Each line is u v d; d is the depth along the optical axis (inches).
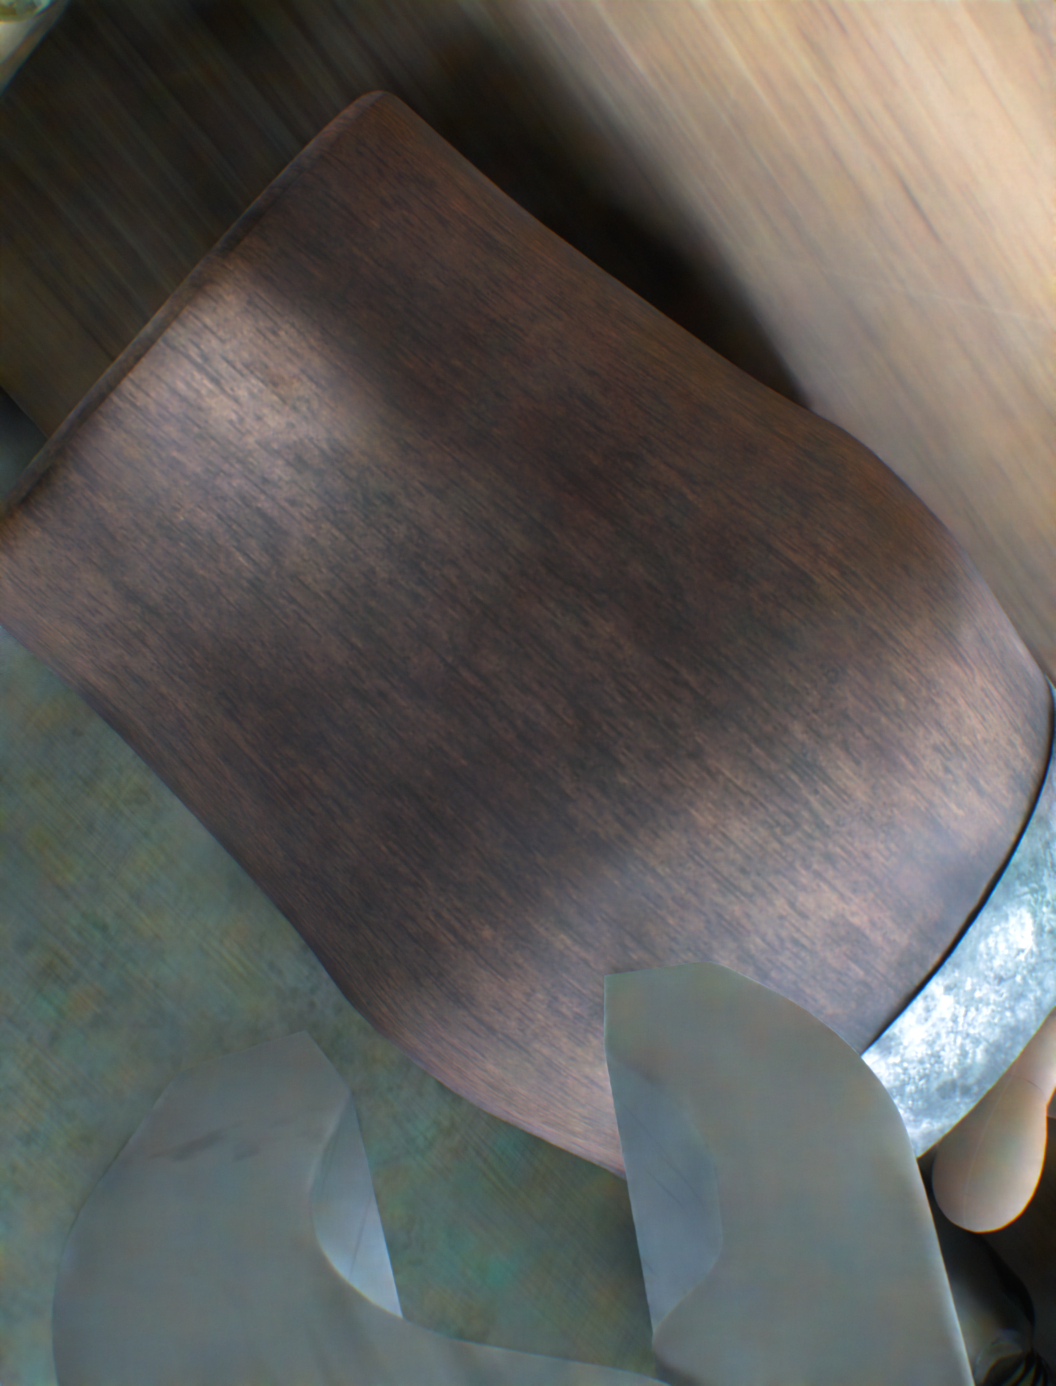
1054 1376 26.86
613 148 16.51
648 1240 9.69
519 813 14.32
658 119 16.14
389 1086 24.34
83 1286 8.31
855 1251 7.74
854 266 16.32
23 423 22.25
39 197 19.65
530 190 17.15
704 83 15.74
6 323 21.13
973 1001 15.21
